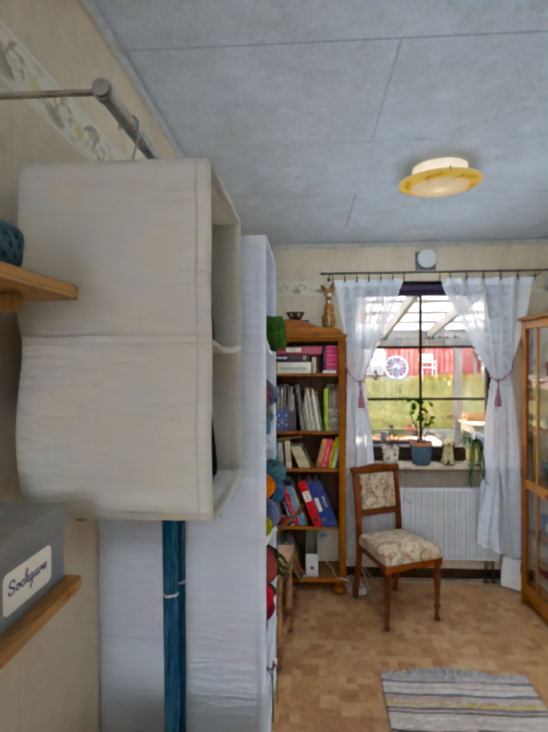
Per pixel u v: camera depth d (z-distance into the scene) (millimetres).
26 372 749
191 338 734
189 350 735
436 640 2709
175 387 734
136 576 1162
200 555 1152
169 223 728
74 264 732
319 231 3185
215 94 1542
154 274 733
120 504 743
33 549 577
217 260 1065
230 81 1470
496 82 1484
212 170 755
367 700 2235
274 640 1411
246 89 1514
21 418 748
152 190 731
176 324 734
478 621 2903
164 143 1752
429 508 3404
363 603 3126
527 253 3418
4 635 514
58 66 1001
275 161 2063
